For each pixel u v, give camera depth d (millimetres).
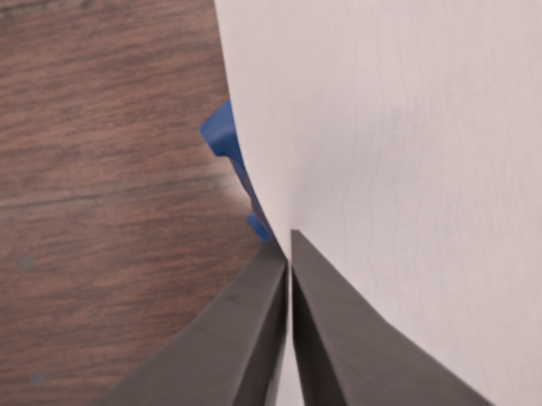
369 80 119
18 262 238
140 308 231
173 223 236
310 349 97
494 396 176
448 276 165
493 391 176
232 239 234
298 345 110
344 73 114
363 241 145
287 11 98
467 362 173
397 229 149
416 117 133
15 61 255
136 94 248
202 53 249
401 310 162
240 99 94
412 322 165
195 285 231
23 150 247
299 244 117
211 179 239
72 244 238
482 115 153
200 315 93
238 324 90
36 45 256
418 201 149
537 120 168
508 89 158
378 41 119
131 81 249
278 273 106
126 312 231
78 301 233
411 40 127
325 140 118
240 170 145
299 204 124
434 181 148
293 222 128
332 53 110
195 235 235
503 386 176
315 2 104
